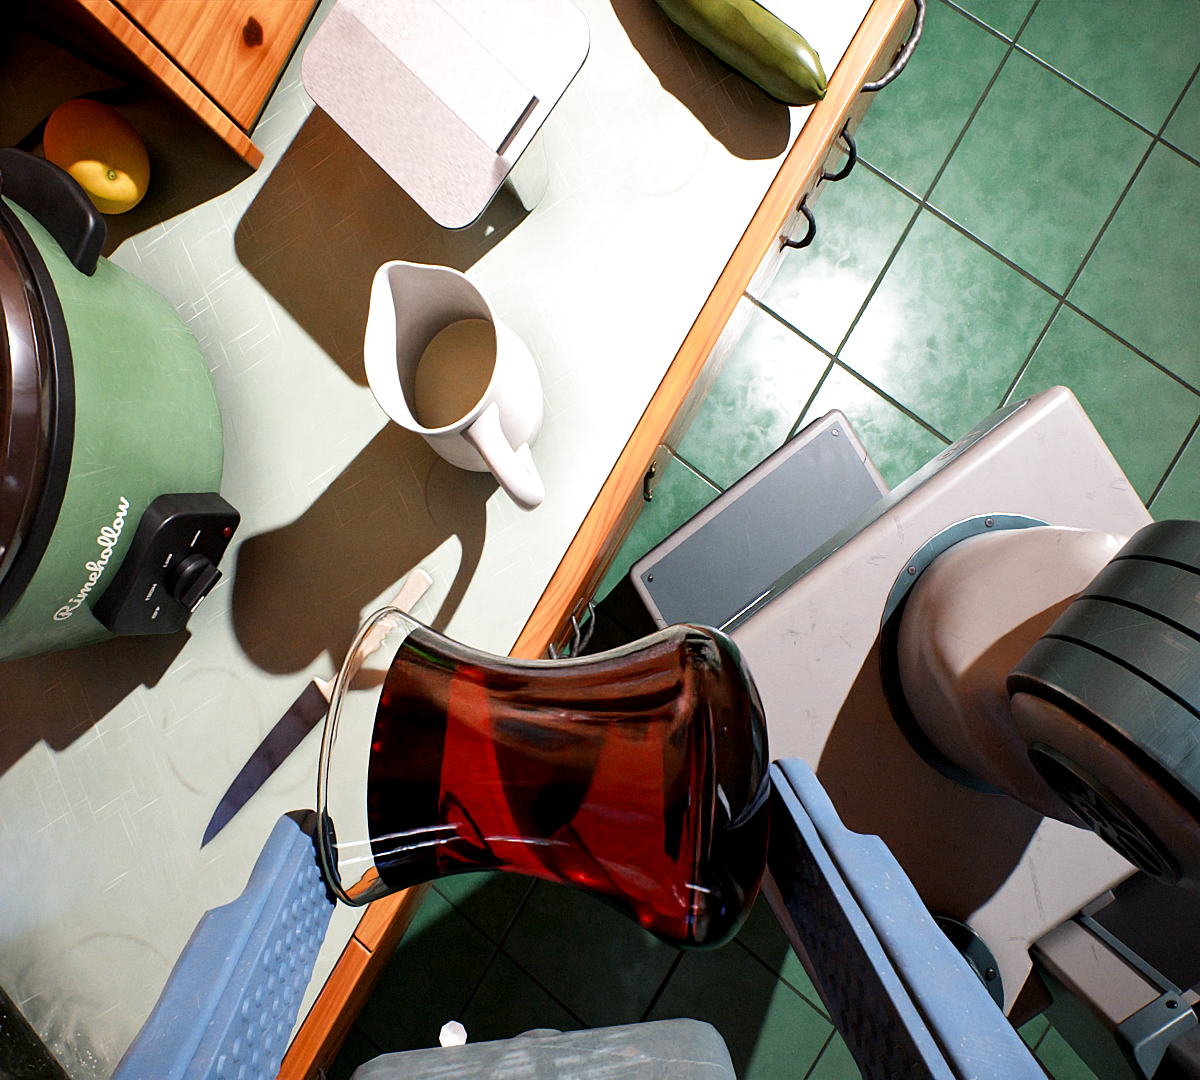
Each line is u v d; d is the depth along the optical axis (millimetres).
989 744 370
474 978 1383
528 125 395
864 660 463
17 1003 516
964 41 1303
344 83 410
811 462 1078
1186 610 265
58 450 336
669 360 465
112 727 511
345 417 493
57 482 339
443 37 402
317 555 493
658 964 1338
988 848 451
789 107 458
